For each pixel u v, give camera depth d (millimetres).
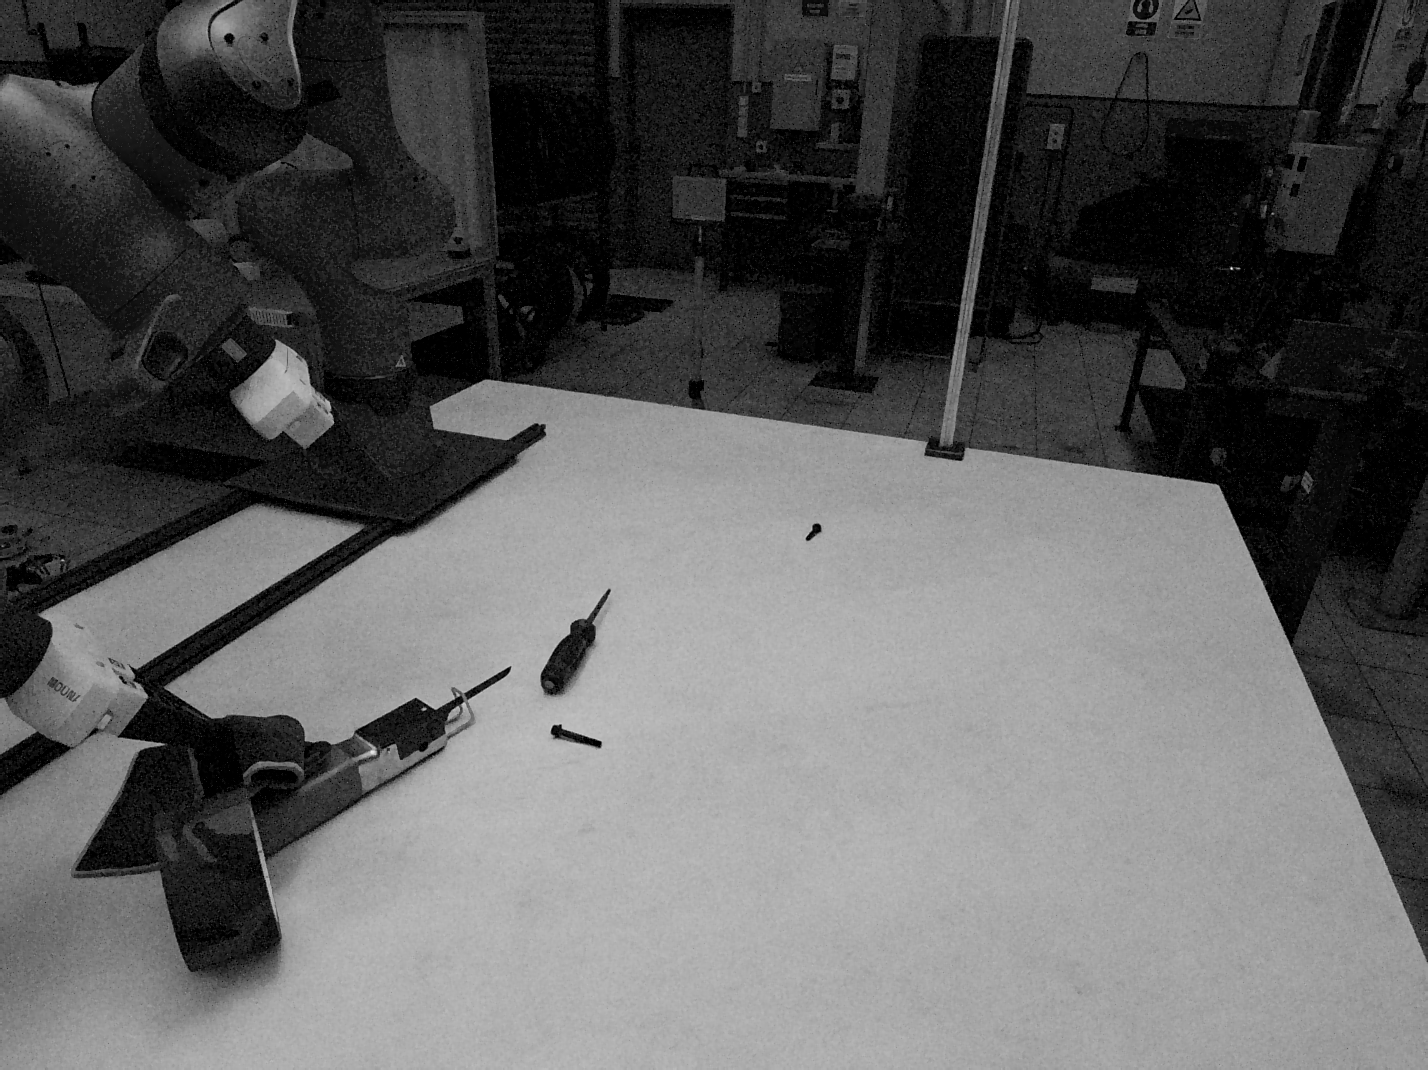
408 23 3396
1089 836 699
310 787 661
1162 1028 551
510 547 1103
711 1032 540
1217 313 3845
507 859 657
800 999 563
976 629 971
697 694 848
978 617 994
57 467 3505
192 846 530
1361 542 3333
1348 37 4974
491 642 913
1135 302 6313
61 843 650
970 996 568
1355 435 1738
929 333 6103
